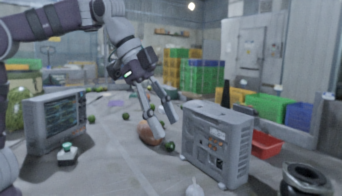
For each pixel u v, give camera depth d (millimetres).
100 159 876
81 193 663
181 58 6085
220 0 11487
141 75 297
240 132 671
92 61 8896
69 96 999
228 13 11013
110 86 2442
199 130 808
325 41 3594
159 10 10968
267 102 2743
